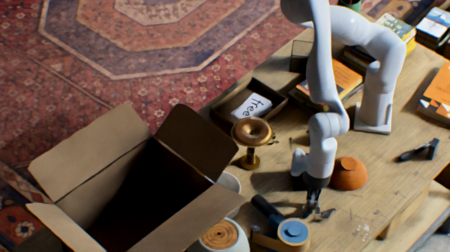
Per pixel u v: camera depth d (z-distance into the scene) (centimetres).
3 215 337.1
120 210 246.4
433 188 322.3
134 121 239.5
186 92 385.2
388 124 269.9
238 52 403.7
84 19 418.0
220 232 224.5
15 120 371.8
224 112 274.0
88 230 241.4
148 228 242.3
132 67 395.6
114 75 391.8
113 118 237.4
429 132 270.1
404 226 310.1
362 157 262.6
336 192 253.2
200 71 394.5
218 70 395.2
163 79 390.6
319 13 215.3
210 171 230.4
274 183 255.1
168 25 416.0
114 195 241.9
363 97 264.6
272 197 251.5
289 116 273.8
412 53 295.1
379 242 305.2
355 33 232.5
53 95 382.5
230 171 258.0
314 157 229.1
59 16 419.3
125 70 394.2
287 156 262.4
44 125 370.1
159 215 245.4
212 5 426.8
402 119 273.7
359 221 246.1
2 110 375.8
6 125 369.8
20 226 333.6
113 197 242.0
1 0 427.2
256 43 408.2
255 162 259.5
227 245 222.0
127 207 247.2
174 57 400.6
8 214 337.5
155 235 216.0
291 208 248.9
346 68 280.7
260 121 252.4
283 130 269.6
